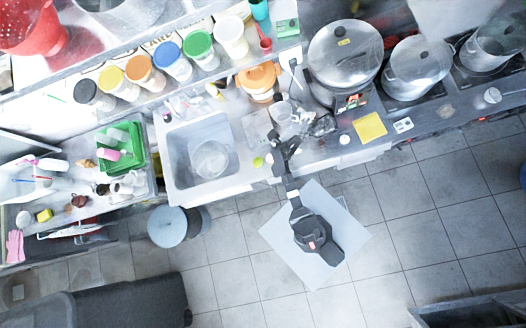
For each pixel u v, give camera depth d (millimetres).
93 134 1673
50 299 1209
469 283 1768
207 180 1760
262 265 2105
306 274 1257
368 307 1883
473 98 1311
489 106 1289
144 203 2173
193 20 720
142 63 949
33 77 794
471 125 1763
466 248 1802
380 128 1291
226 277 2157
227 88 1372
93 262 2474
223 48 1025
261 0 981
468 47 1232
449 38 1379
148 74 941
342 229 1252
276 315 2020
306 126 1387
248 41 1004
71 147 1699
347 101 1204
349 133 1329
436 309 1634
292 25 934
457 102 1325
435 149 1944
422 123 1348
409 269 1863
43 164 1527
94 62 775
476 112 1298
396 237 1913
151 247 2358
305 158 1361
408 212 1920
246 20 1001
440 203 1881
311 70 1132
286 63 1047
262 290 2074
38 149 1647
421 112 1358
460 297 1767
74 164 1671
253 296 2083
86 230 1795
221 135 1789
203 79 1023
